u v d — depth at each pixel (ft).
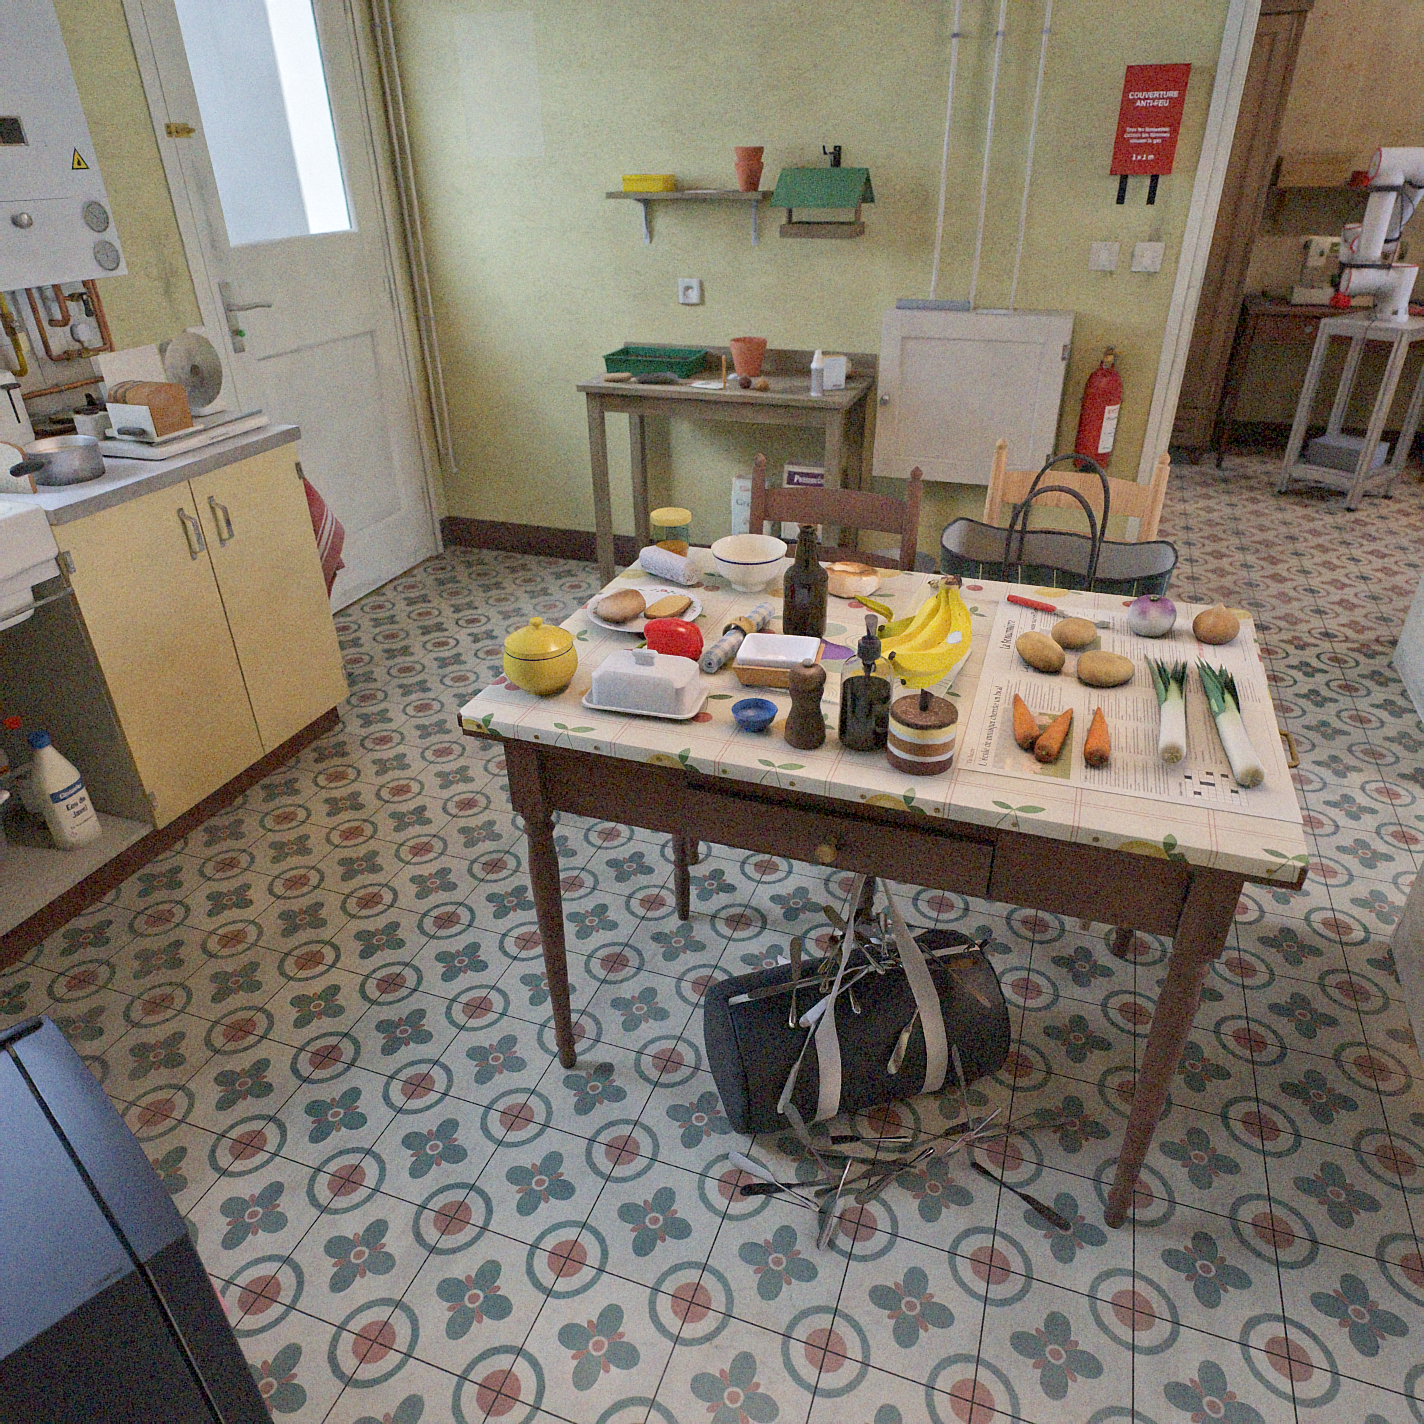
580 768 4.841
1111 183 9.368
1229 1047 6.079
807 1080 5.265
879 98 9.677
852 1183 5.320
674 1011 6.391
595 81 10.468
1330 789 8.454
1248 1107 5.702
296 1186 5.349
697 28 9.920
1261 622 11.365
